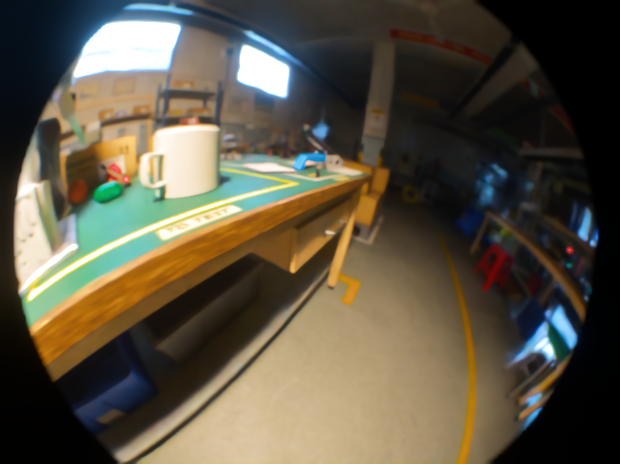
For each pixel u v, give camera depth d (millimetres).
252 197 249
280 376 614
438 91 2788
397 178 5640
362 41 1648
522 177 2705
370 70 3117
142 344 408
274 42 1578
